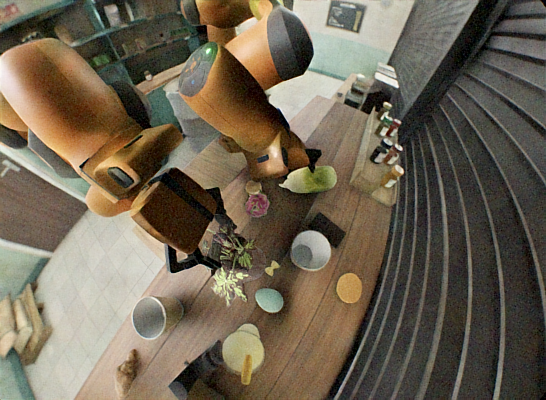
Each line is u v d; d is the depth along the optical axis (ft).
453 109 1.387
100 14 2.002
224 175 2.489
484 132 0.848
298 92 9.532
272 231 1.568
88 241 4.014
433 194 1.436
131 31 3.033
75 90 0.219
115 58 2.956
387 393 0.647
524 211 0.414
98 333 2.632
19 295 2.202
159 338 0.988
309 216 1.661
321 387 0.844
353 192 1.838
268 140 0.713
